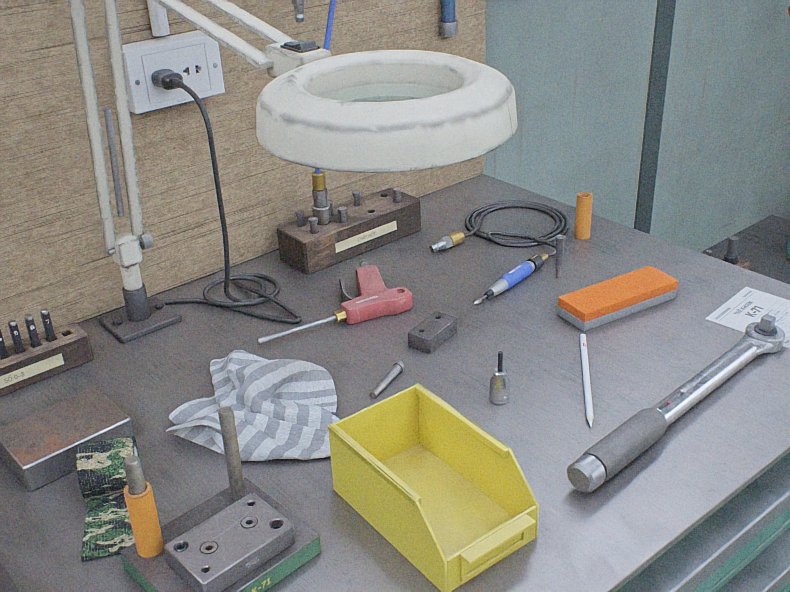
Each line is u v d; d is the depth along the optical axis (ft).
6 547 2.656
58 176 3.501
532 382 3.277
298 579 2.499
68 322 3.745
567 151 5.618
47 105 3.381
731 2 6.193
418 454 2.920
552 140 5.486
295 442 3.005
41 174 3.457
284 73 2.191
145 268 3.887
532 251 4.199
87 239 3.669
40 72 3.324
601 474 2.706
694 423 3.035
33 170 3.432
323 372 3.316
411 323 3.672
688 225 6.885
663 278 3.752
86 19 3.363
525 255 4.166
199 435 3.072
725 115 6.663
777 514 3.115
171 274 3.981
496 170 5.253
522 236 4.269
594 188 5.938
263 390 3.112
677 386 3.223
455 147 1.781
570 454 2.918
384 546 2.594
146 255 3.868
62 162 3.492
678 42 5.964
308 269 4.064
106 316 3.766
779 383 3.217
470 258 4.161
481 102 1.825
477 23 4.632
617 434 2.822
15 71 3.267
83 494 2.757
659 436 2.901
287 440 3.013
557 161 5.589
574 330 3.578
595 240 4.274
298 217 4.126
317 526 2.675
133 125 3.624
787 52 6.912
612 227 4.392
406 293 3.732
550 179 5.607
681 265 4.021
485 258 4.155
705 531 2.973
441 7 4.427
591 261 4.088
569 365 3.364
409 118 1.753
